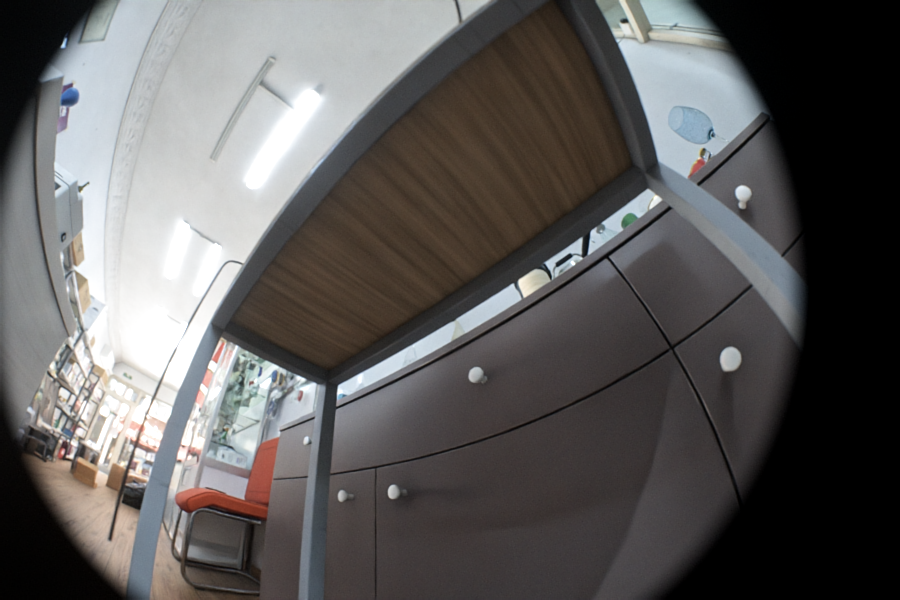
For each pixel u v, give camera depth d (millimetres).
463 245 386
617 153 277
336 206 341
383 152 296
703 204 184
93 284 2705
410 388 583
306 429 806
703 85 507
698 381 200
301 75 1878
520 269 377
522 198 334
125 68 1216
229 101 1944
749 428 122
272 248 345
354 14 1551
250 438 1792
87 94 1004
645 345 279
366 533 429
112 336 4291
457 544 310
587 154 284
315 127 2213
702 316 226
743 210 202
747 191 183
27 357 262
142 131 1939
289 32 1604
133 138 1924
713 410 169
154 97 1737
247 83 1860
